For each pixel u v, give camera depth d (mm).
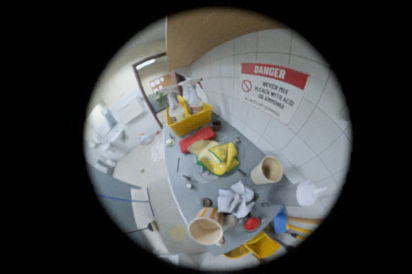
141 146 1477
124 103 693
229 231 105
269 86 149
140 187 693
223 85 325
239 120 369
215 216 114
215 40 113
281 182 197
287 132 169
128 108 809
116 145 889
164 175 1005
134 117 1050
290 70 68
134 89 722
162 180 935
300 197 56
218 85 357
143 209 451
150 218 386
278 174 162
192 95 336
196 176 252
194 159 303
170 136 376
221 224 91
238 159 295
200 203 181
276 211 123
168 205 656
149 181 870
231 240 77
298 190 72
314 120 75
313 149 92
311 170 98
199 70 420
